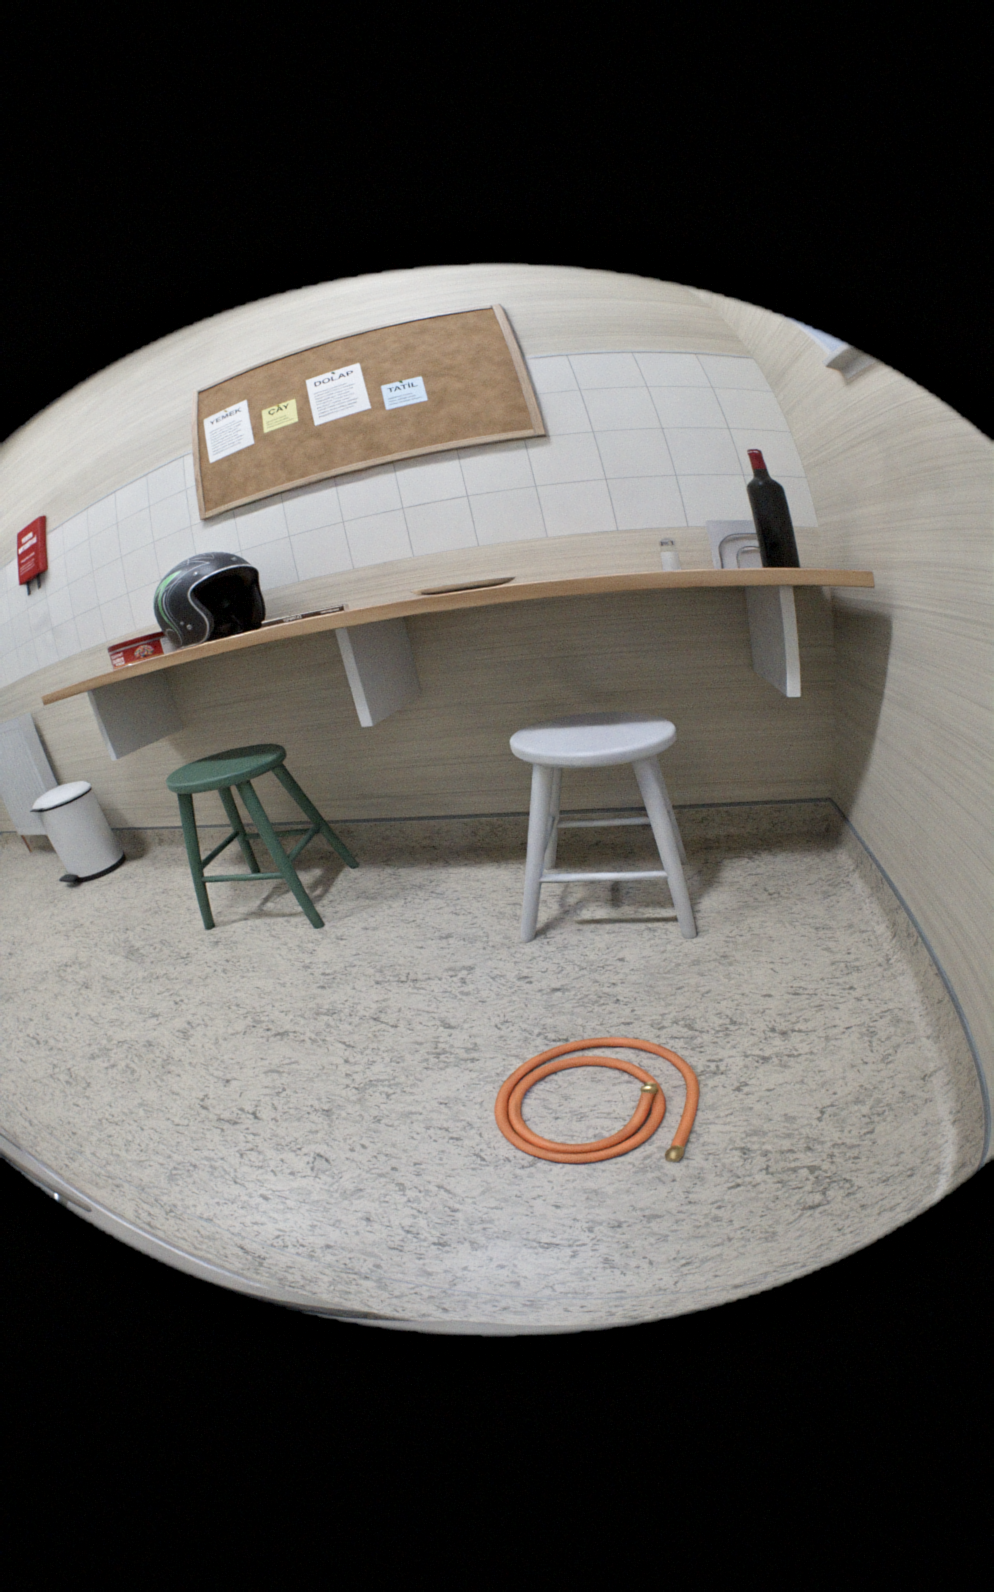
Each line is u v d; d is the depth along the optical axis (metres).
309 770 1.541
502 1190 0.539
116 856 1.727
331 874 1.494
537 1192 0.530
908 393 0.282
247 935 1.233
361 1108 0.711
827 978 0.826
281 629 0.965
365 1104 0.719
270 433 1.032
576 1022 0.855
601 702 1.290
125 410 0.978
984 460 0.258
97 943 1.237
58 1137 0.541
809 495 0.925
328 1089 0.754
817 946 0.914
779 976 0.864
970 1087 0.429
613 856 1.382
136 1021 0.924
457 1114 0.689
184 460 1.101
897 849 0.876
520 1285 0.354
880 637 0.835
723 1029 0.775
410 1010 0.935
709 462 0.940
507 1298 0.326
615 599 1.159
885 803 0.931
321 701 1.424
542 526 1.100
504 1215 0.493
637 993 0.900
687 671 1.211
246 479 1.113
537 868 1.037
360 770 1.508
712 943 0.993
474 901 1.272
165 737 1.588
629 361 0.814
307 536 1.195
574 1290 0.332
